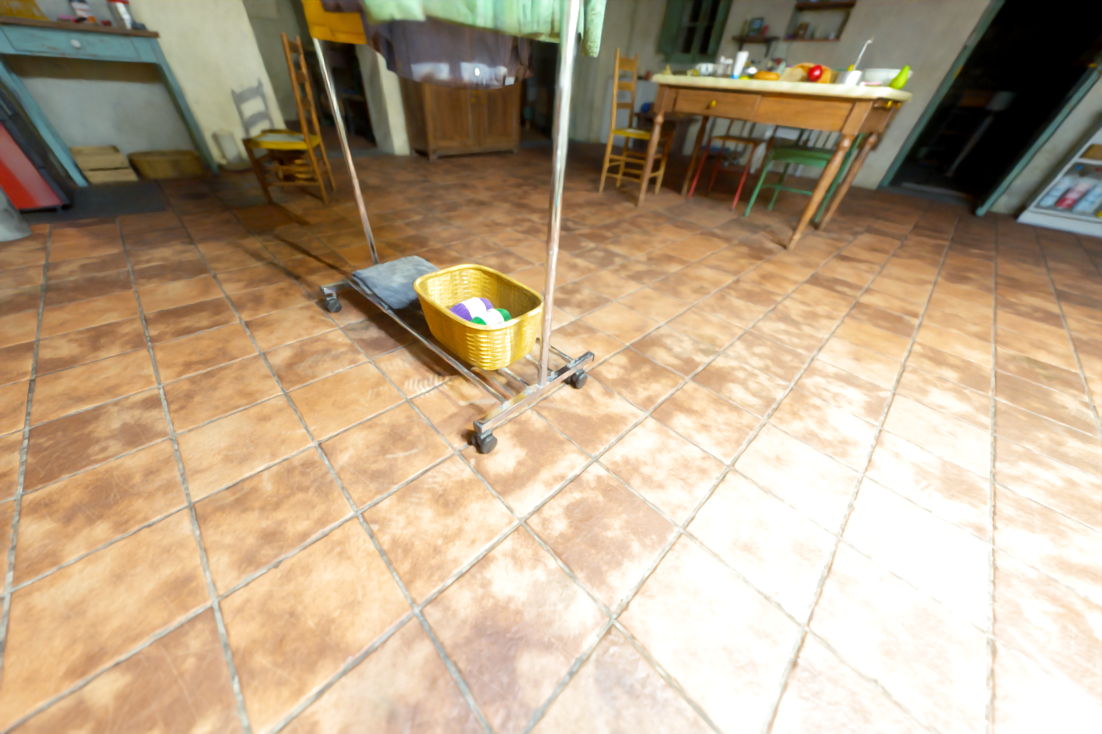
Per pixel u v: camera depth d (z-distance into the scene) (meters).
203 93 2.699
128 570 0.630
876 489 0.864
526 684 0.545
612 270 1.790
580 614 0.621
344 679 0.536
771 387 1.143
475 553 0.690
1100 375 1.321
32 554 0.640
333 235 1.918
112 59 2.148
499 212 2.434
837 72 2.086
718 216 2.710
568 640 0.591
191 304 1.306
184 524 0.697
